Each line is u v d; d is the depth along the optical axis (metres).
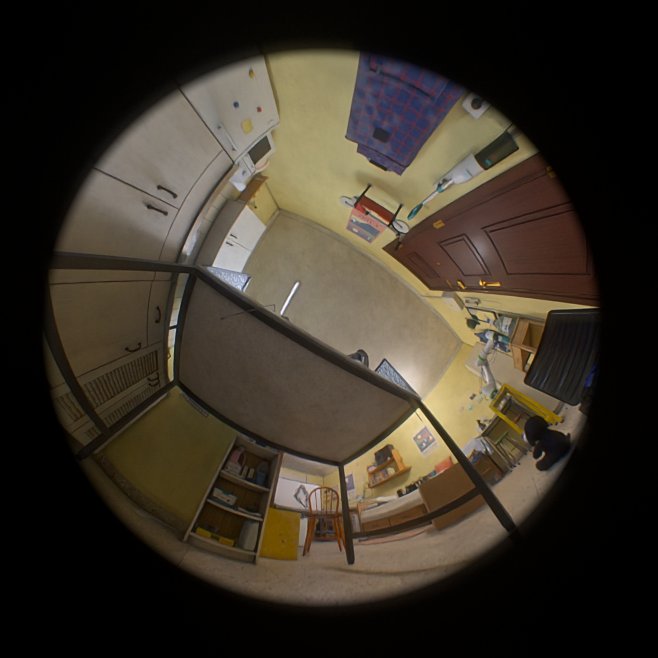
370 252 2.022
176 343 0.625
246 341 0.661
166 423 0.565
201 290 0.594
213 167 0.297
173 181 0.193
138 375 0.413
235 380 0.717
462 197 0.348
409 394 0.741
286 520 0.423
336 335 2.449
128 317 0.299
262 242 2.065
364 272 2.208
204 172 0.283
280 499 1.919
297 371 0.698
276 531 0.313
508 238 0.284
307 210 1.636
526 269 0.277
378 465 2.388
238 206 0.968
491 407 0.708
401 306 2.337
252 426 0.813
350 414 0.774
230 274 0.942
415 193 0.576
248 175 0.589
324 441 0.843
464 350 2.339
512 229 0.224
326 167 0.708
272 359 0.683
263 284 2.239
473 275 0.822
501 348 0.977
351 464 3.338
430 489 0.548
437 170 0.313
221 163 0.311
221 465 0.513
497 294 0.682
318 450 0.877
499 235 0.329
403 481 1.677
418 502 0.744
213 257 1.089
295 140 0.464
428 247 1.037
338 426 0.800
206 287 0.592
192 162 0.193
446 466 1.155
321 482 3.528
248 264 2.149
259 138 0.322
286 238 2.063
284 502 1.870
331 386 0.720
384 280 2.235
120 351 0.270
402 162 0.270
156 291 0.444
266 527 0.320
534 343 0.461
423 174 0.396
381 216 0.824
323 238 2.074
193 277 0.547
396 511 0.828
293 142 0.486
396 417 0.800
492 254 0.482
